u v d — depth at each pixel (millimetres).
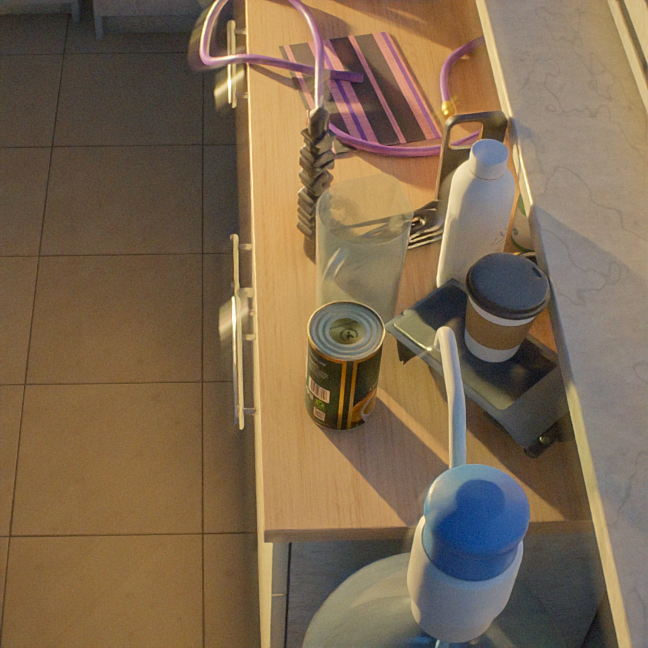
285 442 1423
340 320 1377
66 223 2737
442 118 1784
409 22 1922
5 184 2806
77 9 3156
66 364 2495
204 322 2580
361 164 1715
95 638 2126
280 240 1619
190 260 2685
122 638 2129
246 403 2456
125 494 2312
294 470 1400
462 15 1941
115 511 2288
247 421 2429
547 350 1452
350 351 1350
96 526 2266
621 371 1314
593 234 1439
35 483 2317
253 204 1658
